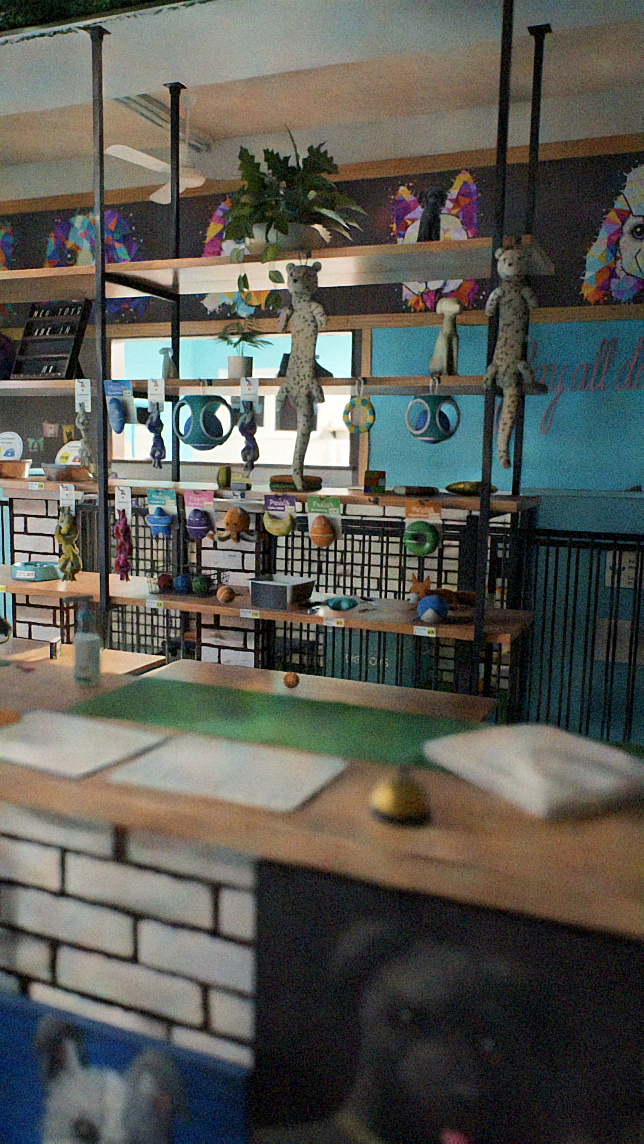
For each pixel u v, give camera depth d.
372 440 5.595
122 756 1.411
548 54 4.411
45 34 2.922
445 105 5.090
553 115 4.957
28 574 3.457
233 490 2.928
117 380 3.000
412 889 1.138
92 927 1.356
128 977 1.341
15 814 1.387
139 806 1.249
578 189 4.949
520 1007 1.081
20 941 1.417
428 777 1.360
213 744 1.474
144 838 1.298
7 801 1.343
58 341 3.331
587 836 1.162
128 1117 1.344
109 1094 1.353
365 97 5.000
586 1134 1.068
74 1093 1.380
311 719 1.633
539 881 1.040
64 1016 1.378
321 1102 1.208
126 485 3.105
